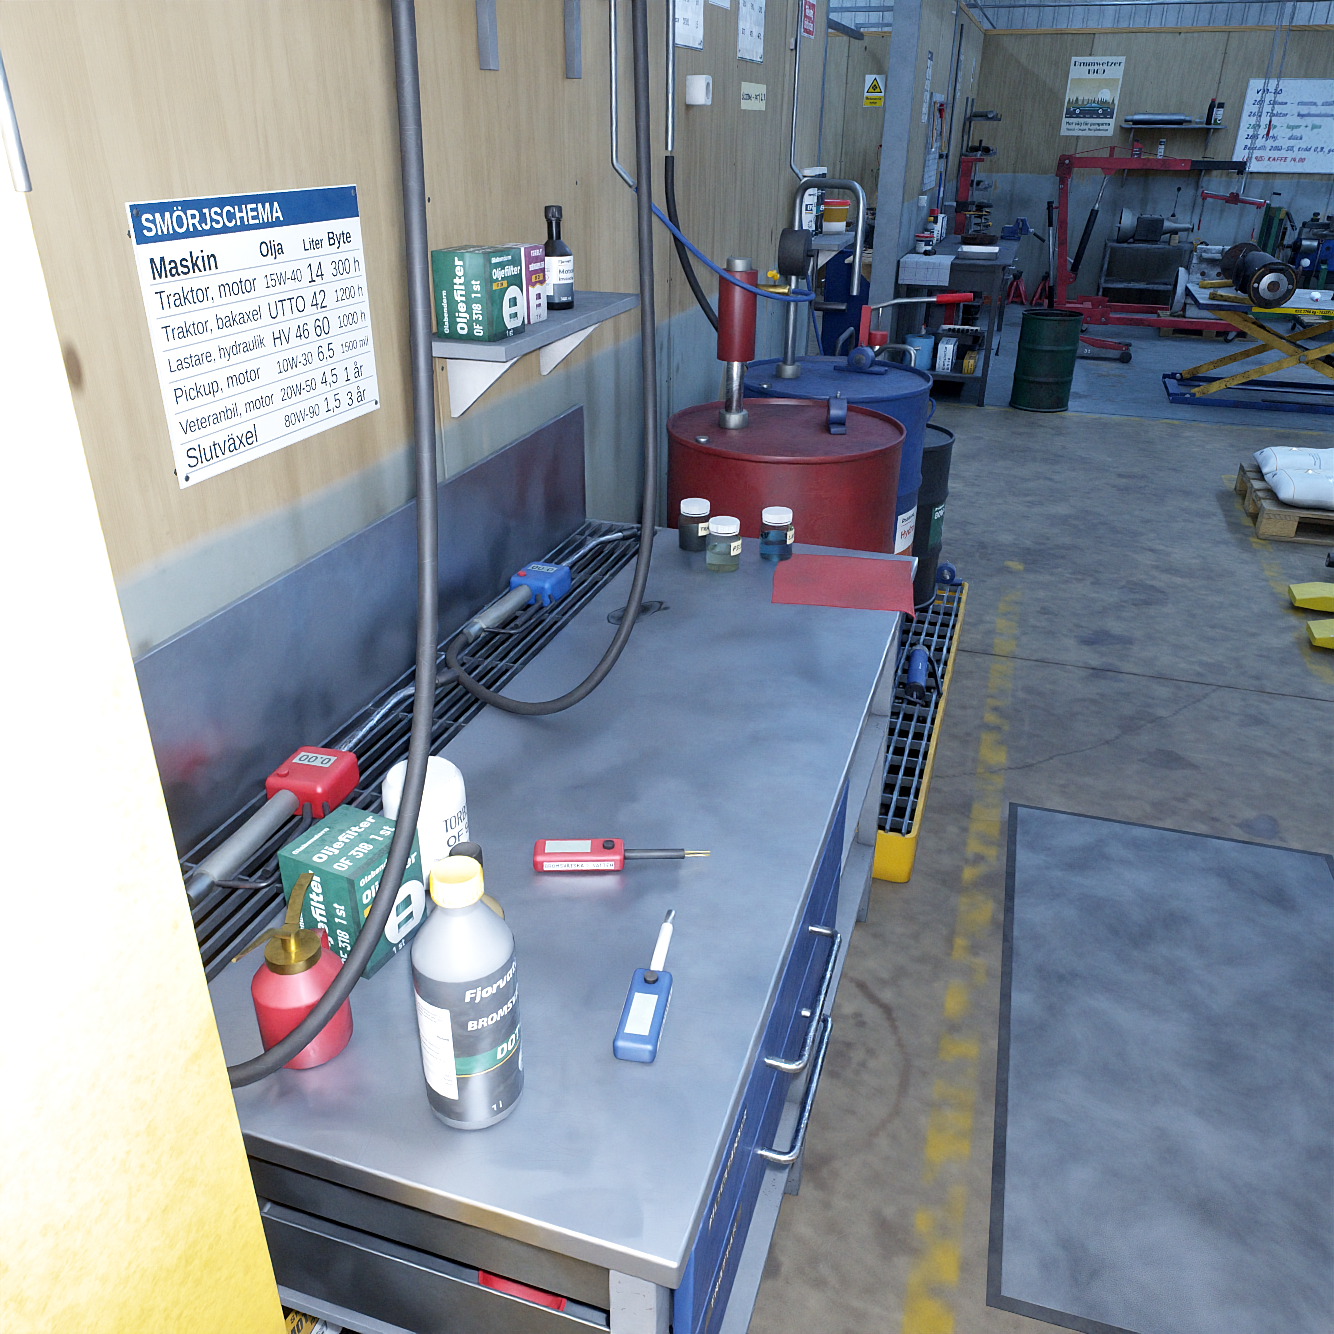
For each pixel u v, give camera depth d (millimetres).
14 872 534
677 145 2679
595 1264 940
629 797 1402
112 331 1116
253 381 1326
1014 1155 1978
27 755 532
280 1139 928
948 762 3208
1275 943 2498
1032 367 7060
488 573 1969
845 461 2399
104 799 583
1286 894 2658
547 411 2171
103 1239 631
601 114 2214
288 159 1334
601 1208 871
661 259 2688
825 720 1588
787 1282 1764
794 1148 1191
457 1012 875
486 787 1421
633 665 1744
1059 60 10861
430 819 1186
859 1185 1926
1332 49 10167
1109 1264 1790
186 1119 688
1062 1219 1863
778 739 1538
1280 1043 2225
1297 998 2341
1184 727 3407
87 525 546
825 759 1490
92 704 566
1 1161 552
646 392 1511
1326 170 10552
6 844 527
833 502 2436
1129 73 10728
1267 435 6658
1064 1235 1836
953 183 10104
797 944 1231
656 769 1464
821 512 2439
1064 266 10007
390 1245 1162
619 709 1613
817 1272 1779
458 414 1799
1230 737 3353
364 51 1446
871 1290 1753
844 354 8596
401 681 1696
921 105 7063
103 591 562
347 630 1561
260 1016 979
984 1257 1805
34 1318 589
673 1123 946
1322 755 3261
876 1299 1739
